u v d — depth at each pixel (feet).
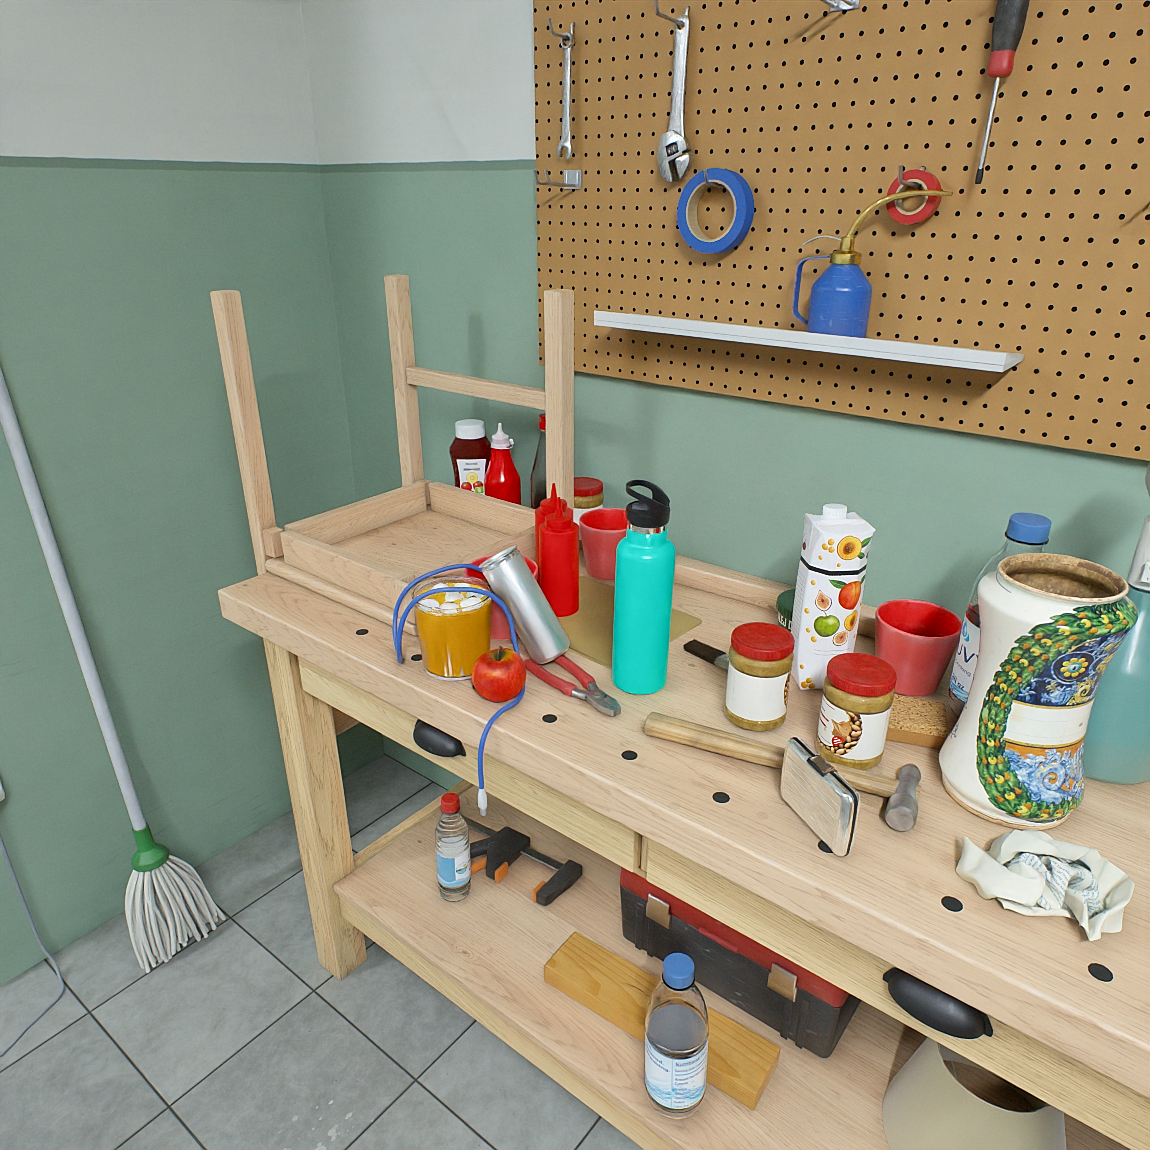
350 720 5.596
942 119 3.376
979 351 3.274
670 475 4.847
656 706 3.511
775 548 4.576
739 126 3.882
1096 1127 2.490
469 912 5.106
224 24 5.107
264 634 4.341
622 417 4.923
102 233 4.883
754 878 2.765
